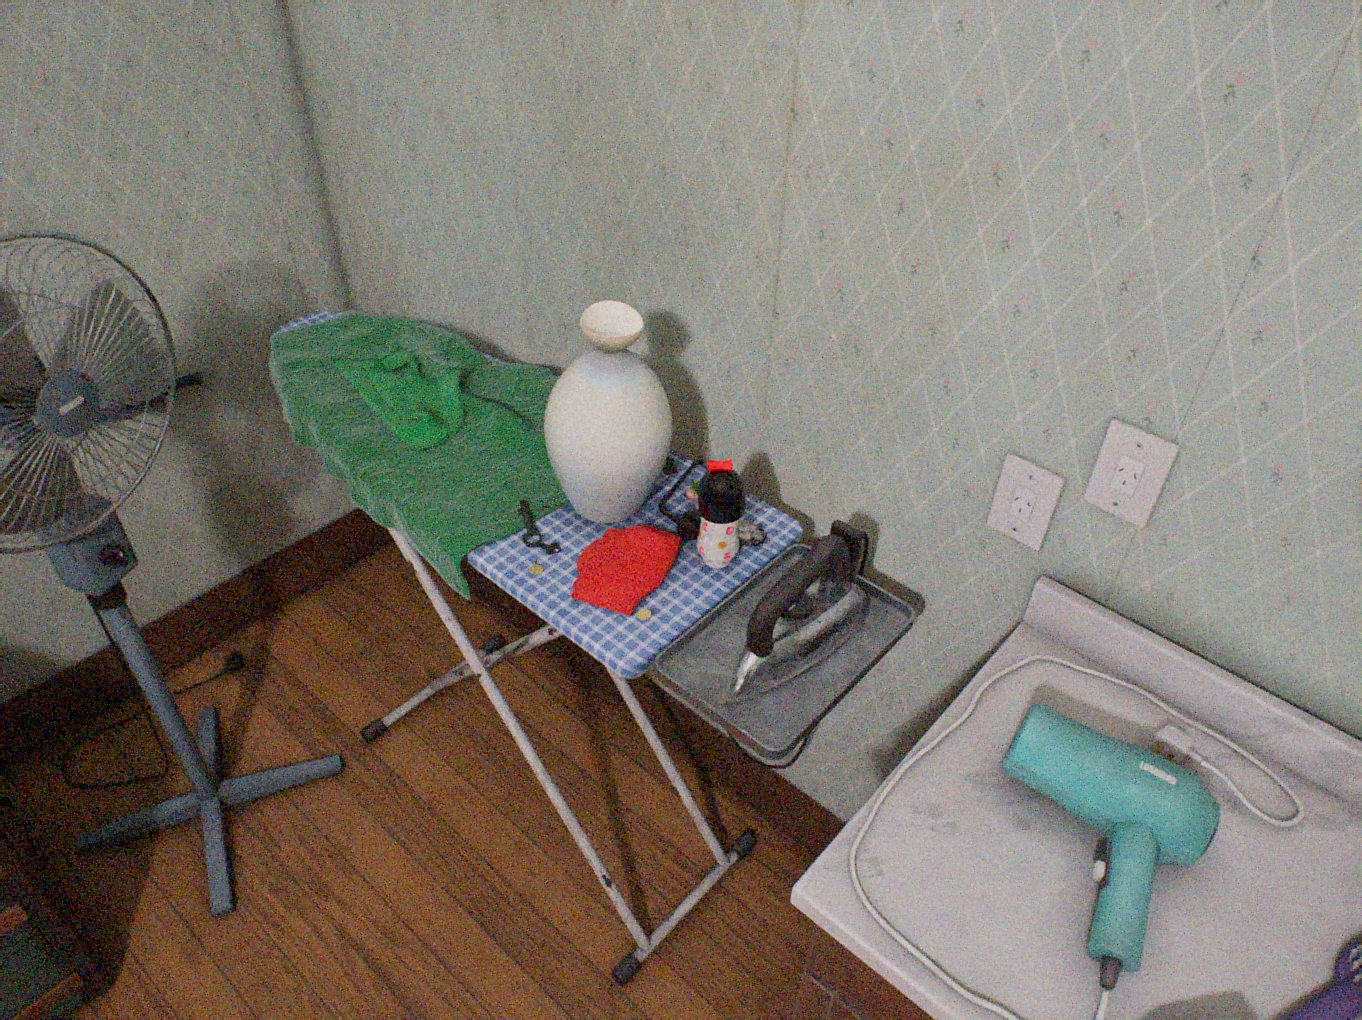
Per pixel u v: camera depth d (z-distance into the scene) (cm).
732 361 144.0
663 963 178.7
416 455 146.8
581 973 177.0
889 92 107.0
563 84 139.9
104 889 186.3
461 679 206.7
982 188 105.1
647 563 127.6
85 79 160.3
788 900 188.5
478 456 147.0
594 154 142.5
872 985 98.7
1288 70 82.0
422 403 155.4
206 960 176.9
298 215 199.1
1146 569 114.0
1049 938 93.8
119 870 189.3
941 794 105.4
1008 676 118.0
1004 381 114.7
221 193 185.3
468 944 180.4
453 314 190.2
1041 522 120.0
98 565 150.7
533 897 187.5
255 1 174.5
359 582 249.1
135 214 175.5
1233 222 90.3
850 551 122.4
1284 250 88.6
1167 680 114.2
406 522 137.7
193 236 185.0
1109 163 95.1
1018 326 110.1
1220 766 109.1
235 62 176.6
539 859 193.4
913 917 95.0
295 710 218.7
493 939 181.2
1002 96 98.9
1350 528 96.4
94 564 150.0
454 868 191.5
